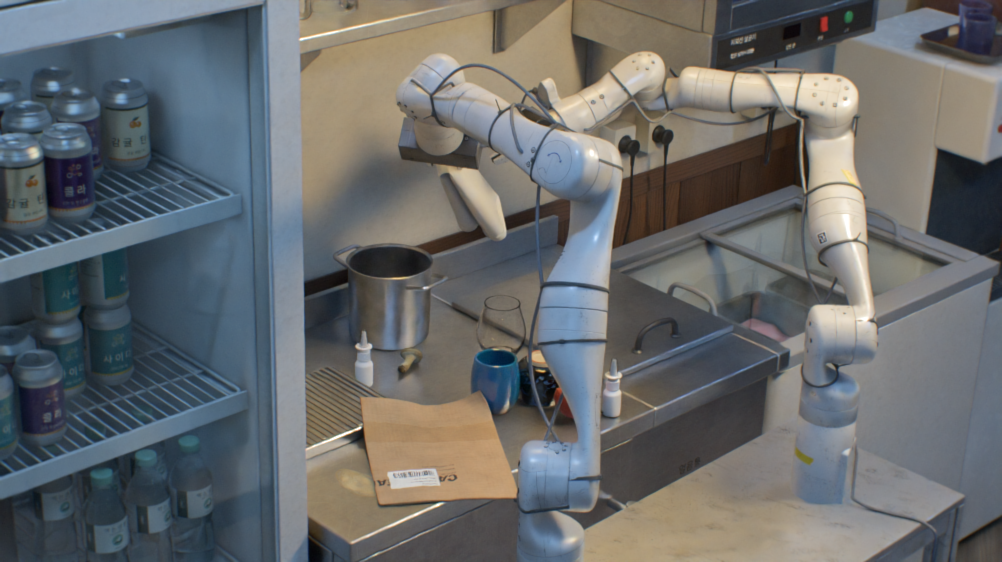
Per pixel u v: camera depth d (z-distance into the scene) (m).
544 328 2.462
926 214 3.977
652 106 3.146
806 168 4.302
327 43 2.906
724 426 3.331
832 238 2.932
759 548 2.842
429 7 3.039
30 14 2.137
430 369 3.196
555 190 2.462
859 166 4.069
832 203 2.953
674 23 3.390
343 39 2.925
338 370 3.138
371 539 2.718
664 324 3.356
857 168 4.075
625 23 3.483
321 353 3.238
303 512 2.720
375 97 3.312
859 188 2.983
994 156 3.840
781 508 2.951
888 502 2.978
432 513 2.792
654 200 3.958
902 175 3.988
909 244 3.875
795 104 3.039
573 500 2.433
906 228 3.943
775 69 3.095
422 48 3.350
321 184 3.294
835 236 2.930
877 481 3.038
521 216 3.677
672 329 3.304
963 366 3.837
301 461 2.682
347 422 2.968
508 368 3.014
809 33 3.527
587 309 2.450
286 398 2.619
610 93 3.093
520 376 3.073
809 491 2.965
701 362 3.253
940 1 4.276
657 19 3.420
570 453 2.442
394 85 3.334
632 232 3.943
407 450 2.924
